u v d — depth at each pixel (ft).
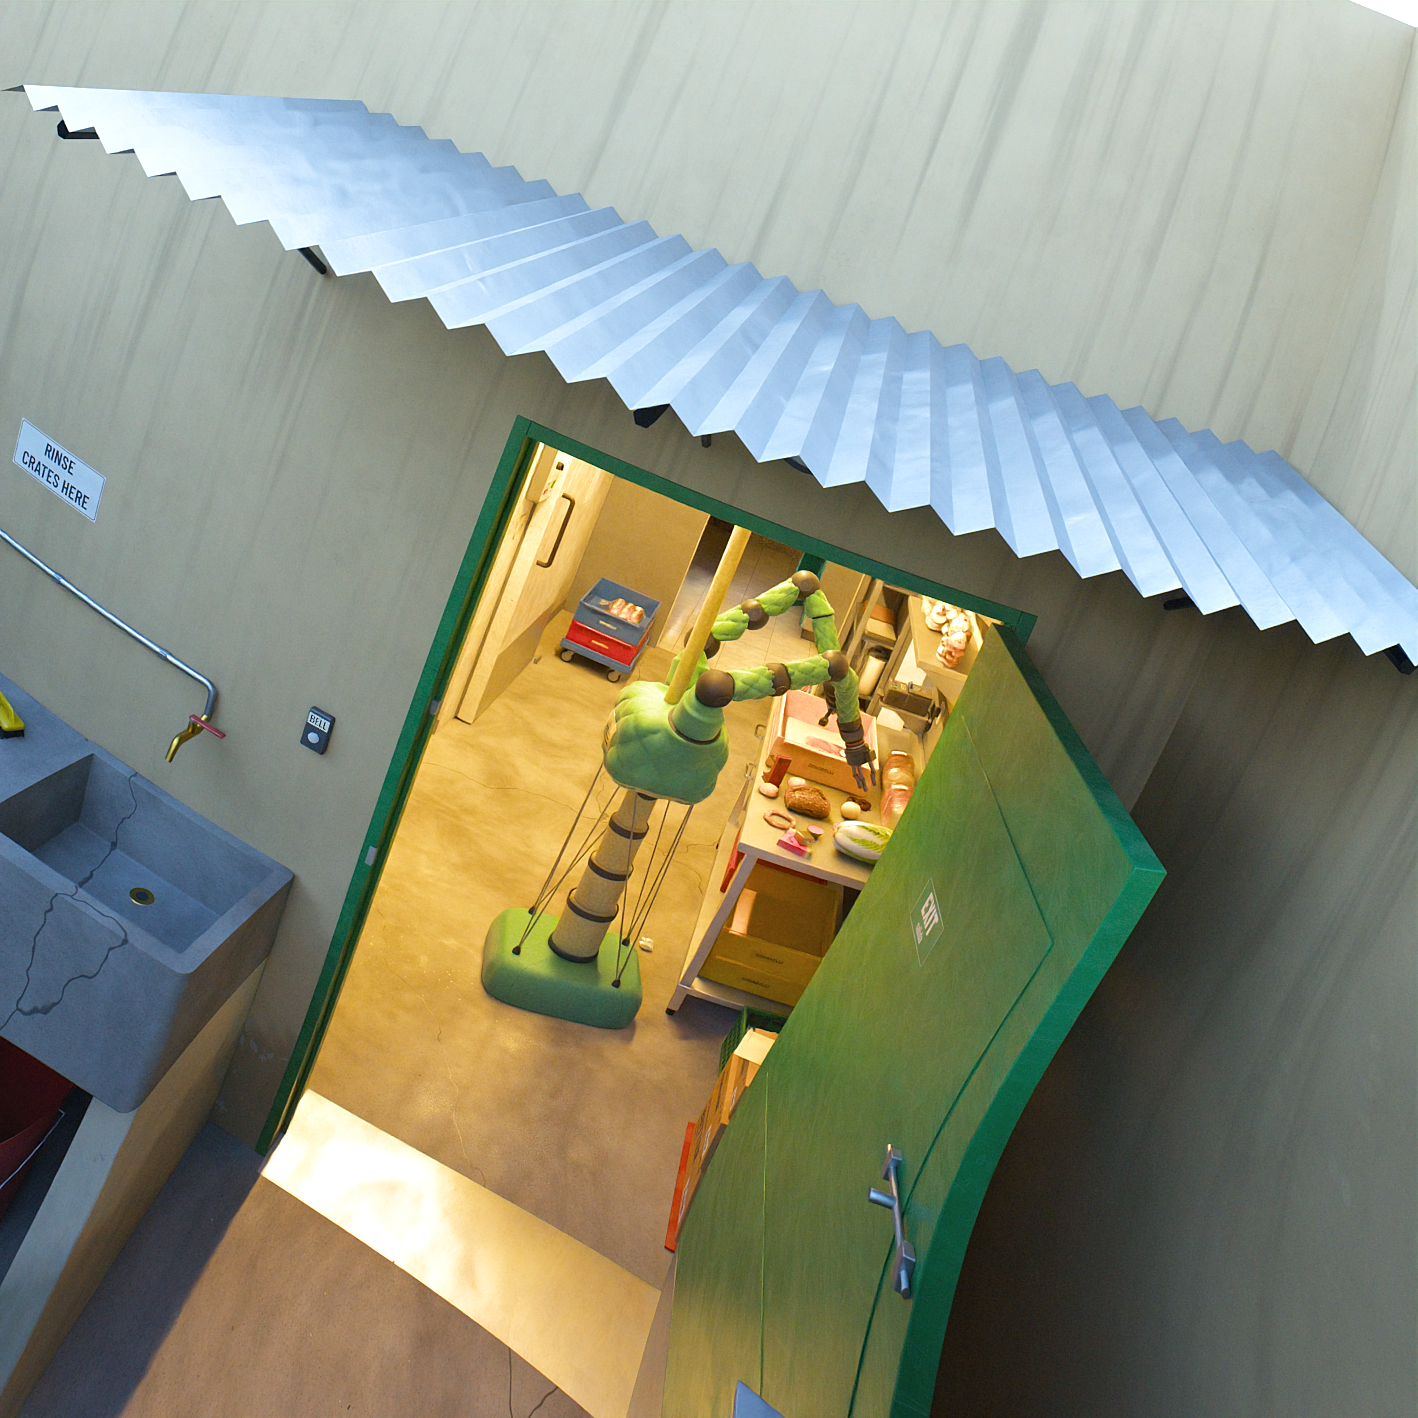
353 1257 5.937
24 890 5.243
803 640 26.254
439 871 11.173
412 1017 8.130
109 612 7.214
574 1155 7.128
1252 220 7.330
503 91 7.859
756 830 10.445
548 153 7.752
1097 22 7.667
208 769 6.972
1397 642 3.640
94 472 7.497
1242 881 4.624
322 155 5.937
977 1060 3.571
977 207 7.484
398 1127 6.807
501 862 11.983
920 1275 3.155
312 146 5.899
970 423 5.336
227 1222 5.880
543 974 9.124
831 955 6.301
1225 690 6.213
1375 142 7.362
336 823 6.855
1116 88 7.571
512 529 15.499
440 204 5.886
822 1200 4.130
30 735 6.601
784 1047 5.986
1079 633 6.873
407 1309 5.820
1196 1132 3.692
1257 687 5.806
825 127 7.658
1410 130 7.016
